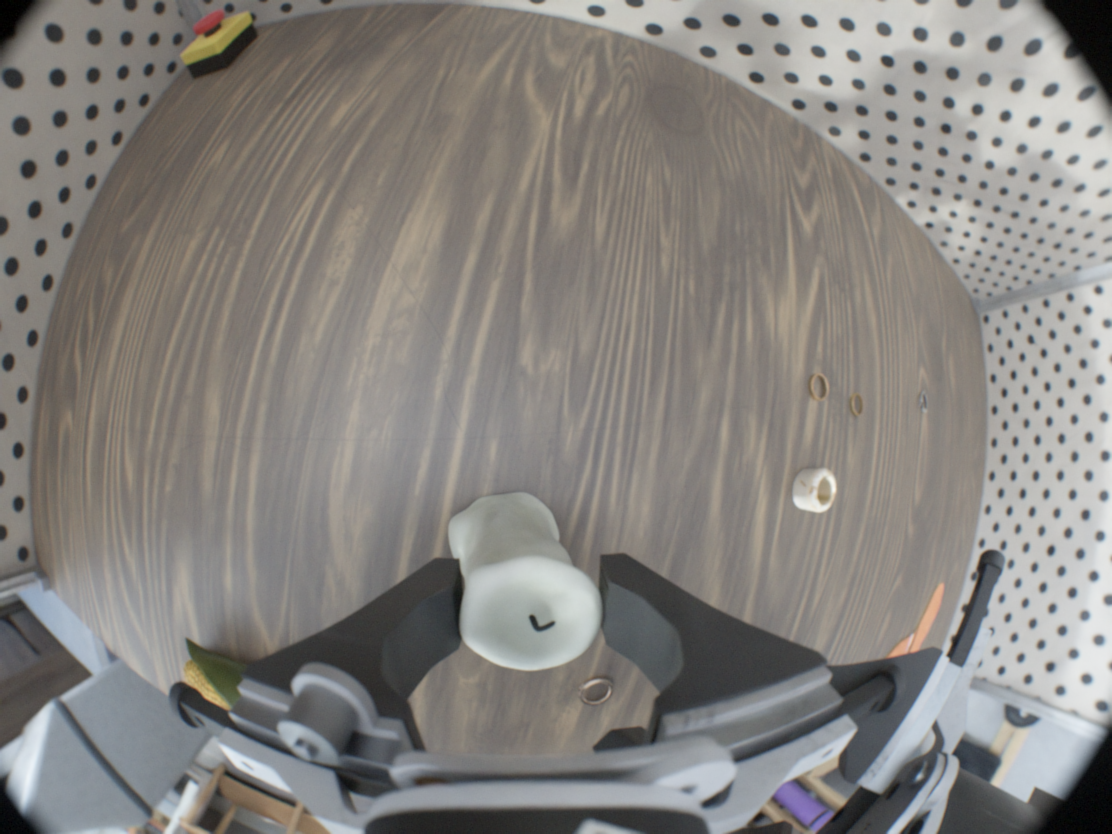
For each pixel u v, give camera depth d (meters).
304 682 0.054
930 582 0.316
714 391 0.259
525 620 0.126
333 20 0.228
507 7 0.259
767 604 0.259
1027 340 0.260
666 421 0.252
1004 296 0.306
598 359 0.247
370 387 0.224
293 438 0.214
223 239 0.209
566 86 0.260
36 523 0.134
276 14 0.201
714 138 0.281
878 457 0.291
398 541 0.221
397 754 0.052
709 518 0.253
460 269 0.236
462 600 0.131
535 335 0.241
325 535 0.213
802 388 0.274
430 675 0.217
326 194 0.224
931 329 0.333
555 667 0.230
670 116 0.274
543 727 0.226
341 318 0.223
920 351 0.321
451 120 0.242
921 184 0.276
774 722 0.052
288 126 0.220
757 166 0.287
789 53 0.218
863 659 0.283
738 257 0.272
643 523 0.245
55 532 0.145
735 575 0.255
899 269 0.324
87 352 0.174
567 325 0.245
